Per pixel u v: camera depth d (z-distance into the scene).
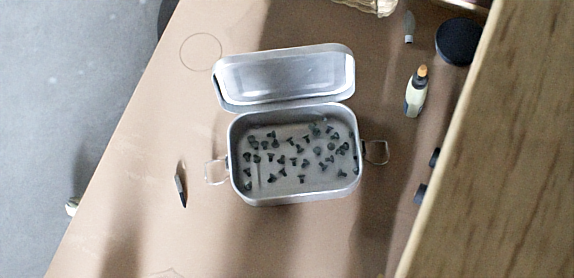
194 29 1.144
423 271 0.166
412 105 1.028
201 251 1.035
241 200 1.055
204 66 1.124
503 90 0.178
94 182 1.076
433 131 1.070
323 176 1.057
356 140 1.015
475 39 1.082
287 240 1.033
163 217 1.054
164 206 1.059
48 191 1.953
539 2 0.185
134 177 1.075
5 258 1.902
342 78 0.994
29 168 1.977
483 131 0.175
